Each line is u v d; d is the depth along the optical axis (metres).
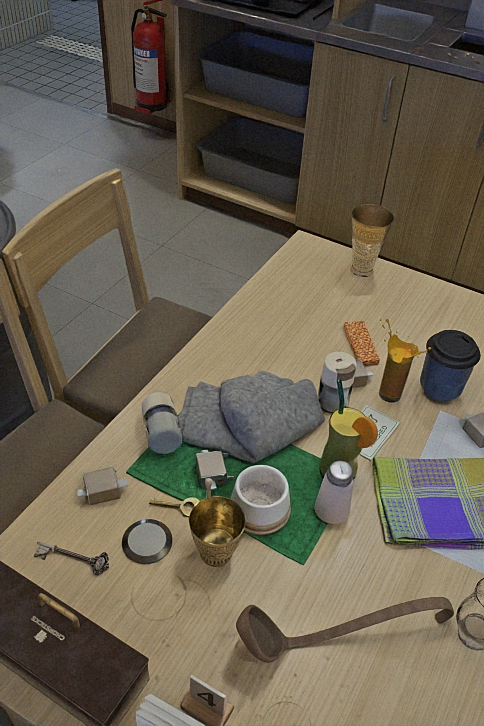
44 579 1.036
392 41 2.331
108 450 1.213
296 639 0.982
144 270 2.780
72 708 0.878
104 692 0.865
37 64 4.196
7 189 3.171
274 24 2.433
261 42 2.976
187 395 1.298
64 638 0.912
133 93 3.625
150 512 1.127
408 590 1.048
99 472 1.142
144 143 3.540
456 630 1.006
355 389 1.345
